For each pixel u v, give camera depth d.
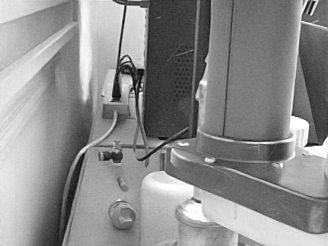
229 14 0.384
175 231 0.752
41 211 0.920
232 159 0.398
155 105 1.289
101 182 1.018
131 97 1.773
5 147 0.623
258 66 0.386
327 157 0.375
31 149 0.799
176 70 1.275
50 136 1.001
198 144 0.415
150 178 0.765
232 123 0.397
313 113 1.234
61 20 0.981
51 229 1.061
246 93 0.390
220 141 0.398
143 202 0.764
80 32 1.567
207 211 0.430
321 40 1.008
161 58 1.265
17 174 0.699
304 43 1.142
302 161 0.409
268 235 0.389
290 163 0.402
